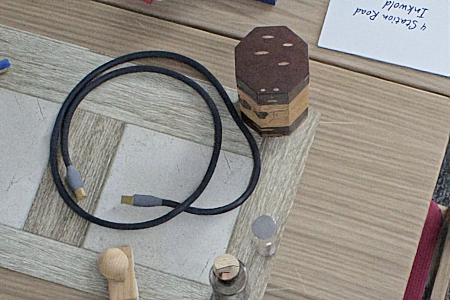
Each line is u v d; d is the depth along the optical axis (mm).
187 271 1075
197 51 1132
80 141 1112
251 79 995
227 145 1106
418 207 1083
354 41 1126
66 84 1128
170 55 1124
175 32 1138
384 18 1131
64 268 1080
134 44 1136
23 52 1138
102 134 1113
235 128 1110
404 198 1086
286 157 1100
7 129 1118
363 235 1078
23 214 1095
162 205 1084
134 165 1104
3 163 1109
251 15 1140
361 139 1103
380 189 1089
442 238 1459
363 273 1069
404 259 1071
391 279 1067
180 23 1145
